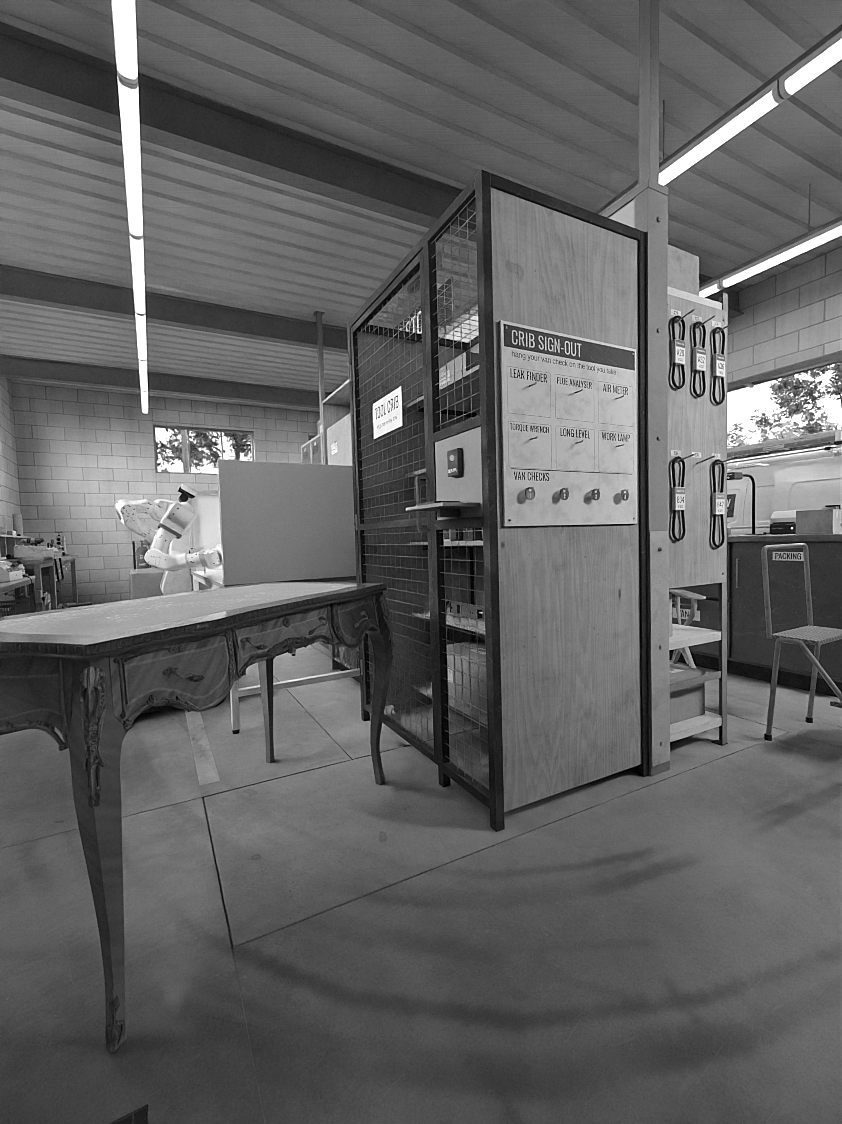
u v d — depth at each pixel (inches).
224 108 111.40
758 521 319.88
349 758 85.70
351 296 198.87
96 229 152.84
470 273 183.93
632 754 75.29
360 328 95.87
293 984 42.61
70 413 303.69
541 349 64.16
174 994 42.10
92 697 35.04
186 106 109.22
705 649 131.89
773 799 69.18
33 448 295.83
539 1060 35.97
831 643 107.46
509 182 61.12
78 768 35.31
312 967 44.21
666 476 75.93
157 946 47.12
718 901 50.64
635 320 72.77
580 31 97.32
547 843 60.67
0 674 38.21
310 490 103.65
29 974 44.65
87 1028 39.49
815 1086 34.01
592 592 70.38
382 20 94.07
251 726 102.03
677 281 82.29
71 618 48.45
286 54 100.58
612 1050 36.53
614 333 70.85
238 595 64.80
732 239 169.80
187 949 46.64
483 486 61.86
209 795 74.87
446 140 122.37
